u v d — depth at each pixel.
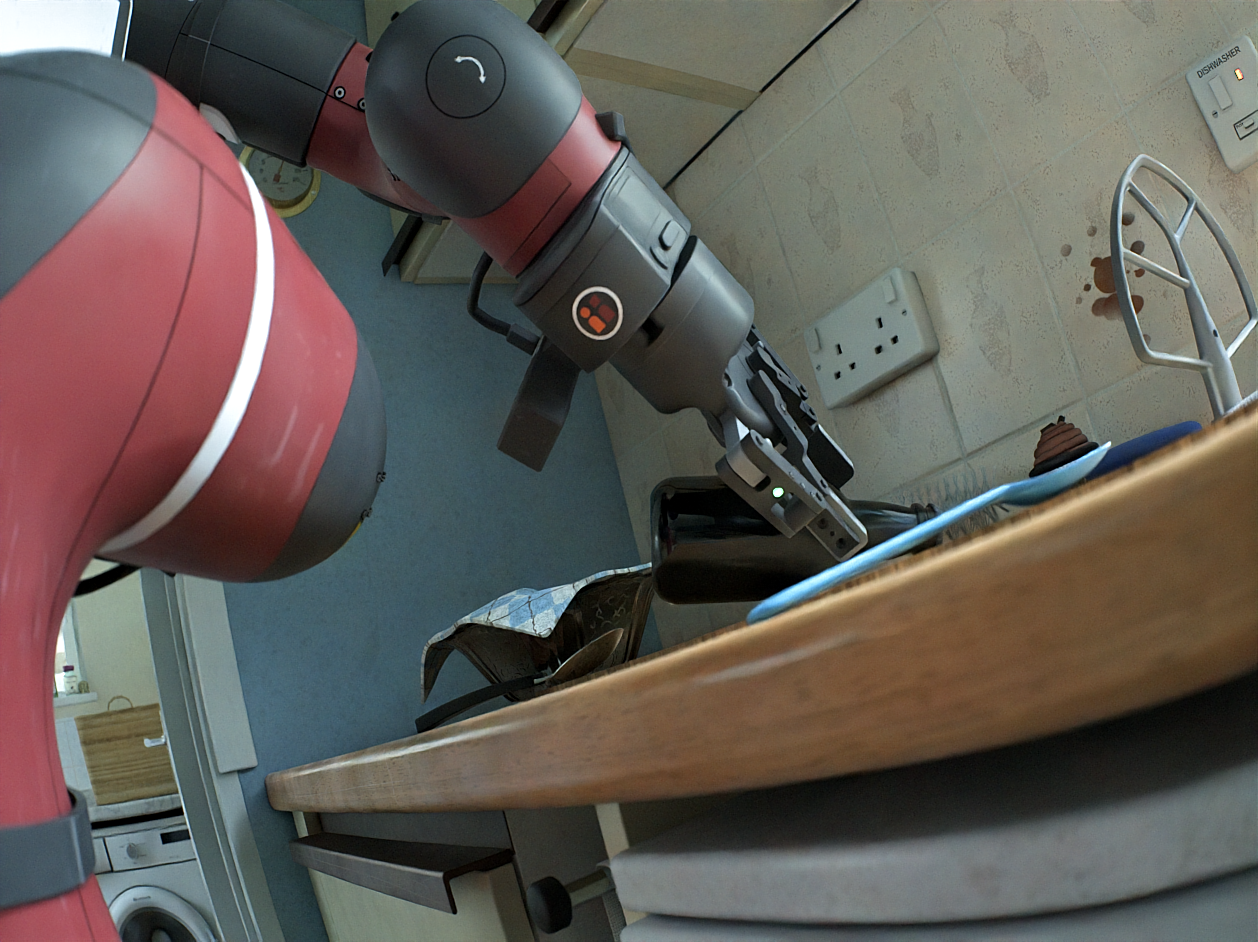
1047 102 0.693
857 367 0.877
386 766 0.461
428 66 0.350
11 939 0.123
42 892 0.134
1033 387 0.751
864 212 0.886
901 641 0.177
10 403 0.138
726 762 0.227
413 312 1.149
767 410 0.441
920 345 0.812
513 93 0.359
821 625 0.198
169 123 0.186
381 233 1.150
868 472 0.920
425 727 0.558
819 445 0.507
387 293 1.131
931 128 0.803
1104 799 0.160
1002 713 0.158
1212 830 0.129
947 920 0.198
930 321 0.834
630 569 0.730
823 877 0.219
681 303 0.407
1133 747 0.184
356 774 0.516
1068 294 0.709
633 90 0.905
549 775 0.305
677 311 0.407
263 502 0.272
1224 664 0.120
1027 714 0.154
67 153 0.147
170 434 0.201
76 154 0.149
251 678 0.881
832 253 0.927
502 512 1.148
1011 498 0.282
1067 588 0.145
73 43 0.274
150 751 2.059
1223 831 0.127
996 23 0.719
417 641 1.022
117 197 0.164
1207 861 0.129
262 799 0.846
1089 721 0.148
